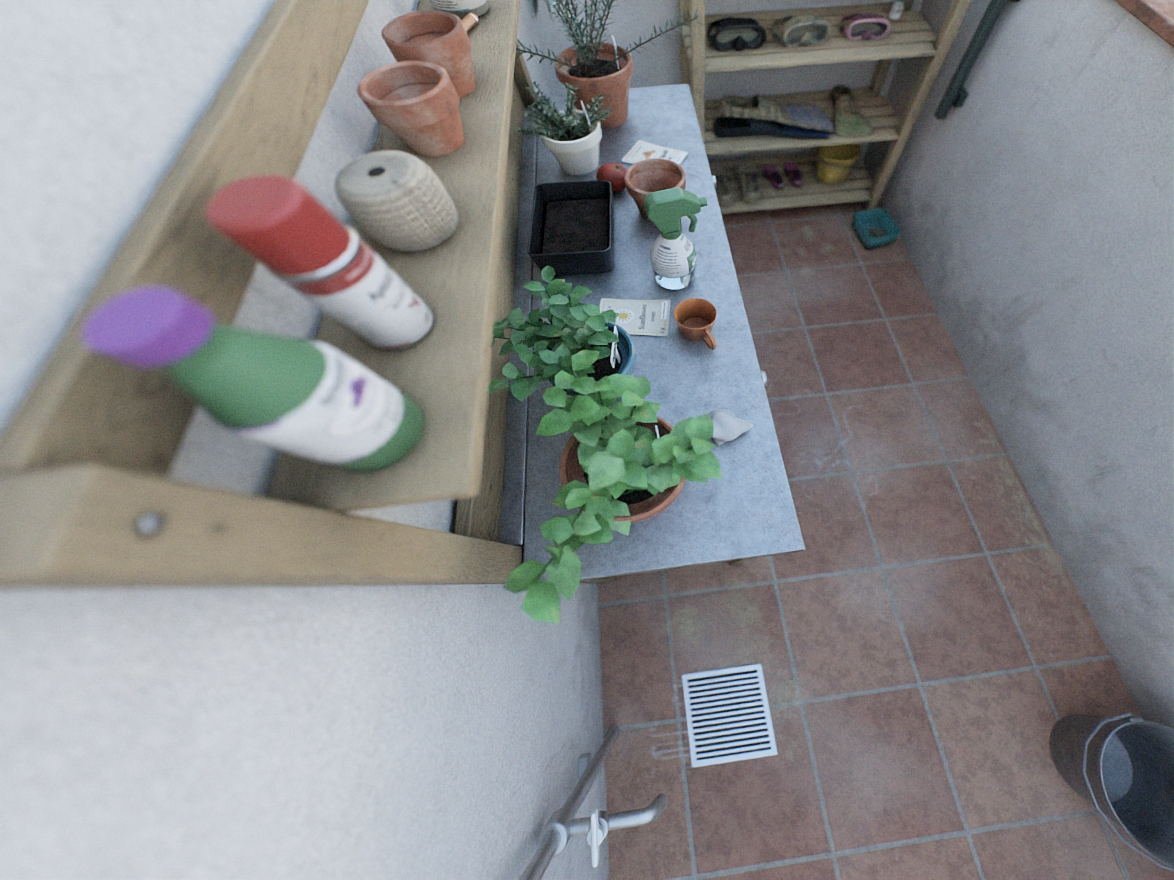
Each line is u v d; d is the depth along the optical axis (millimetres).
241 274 308
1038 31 1215
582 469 605
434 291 411
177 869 250
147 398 243
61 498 185
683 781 1140
